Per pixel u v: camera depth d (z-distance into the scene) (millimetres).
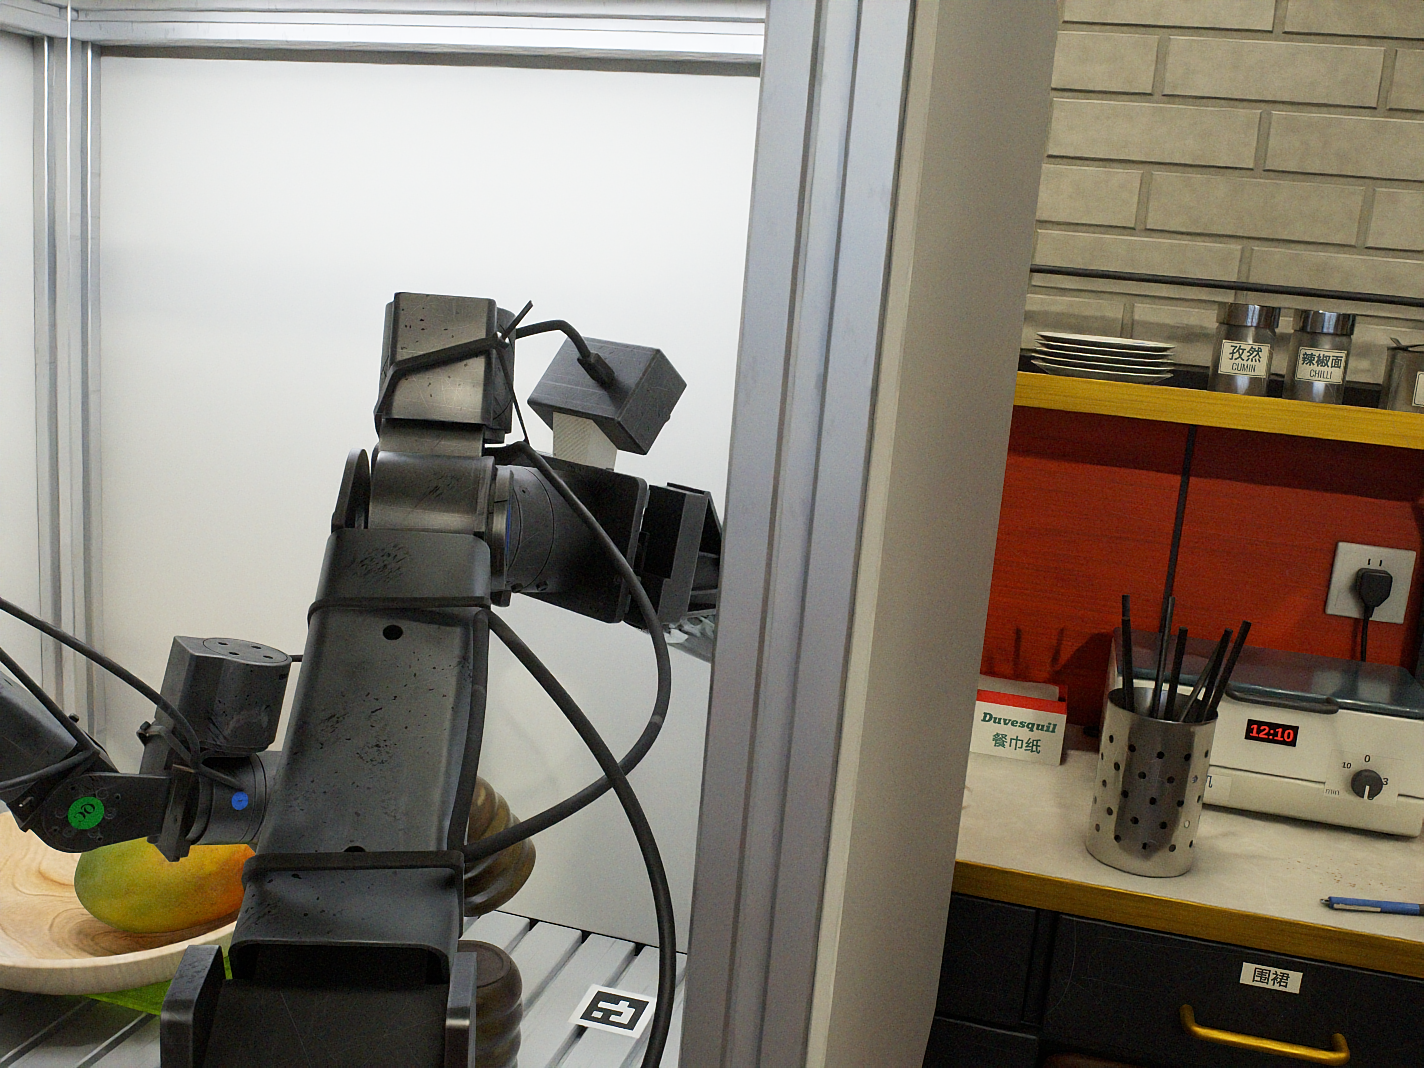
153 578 1202
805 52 341
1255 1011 1133
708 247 1002
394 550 465
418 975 359
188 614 1197
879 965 519
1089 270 1473
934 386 432
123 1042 918
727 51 933
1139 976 1156
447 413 560
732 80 975
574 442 655
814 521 361
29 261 1130
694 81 983
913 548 434
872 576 359
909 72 335
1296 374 1338
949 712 720
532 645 1102
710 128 986
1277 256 1446
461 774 389
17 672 710
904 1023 714
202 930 1036
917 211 340
